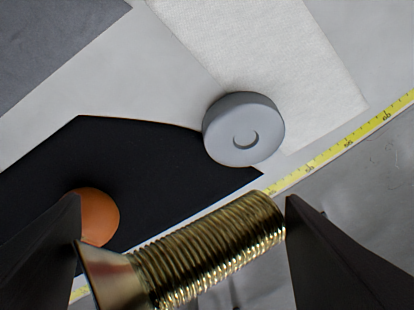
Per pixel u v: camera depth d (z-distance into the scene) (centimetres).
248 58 30.7
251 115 29.9
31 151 32.3
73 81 30.1
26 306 5.3
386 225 183.6
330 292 5.6
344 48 31.4
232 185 36.1
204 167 34.8
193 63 30.5
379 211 177.7
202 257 7.1
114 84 30.5
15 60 28.6
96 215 30.6
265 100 30.9
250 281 190.0
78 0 27.3
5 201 34.6
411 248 196.3
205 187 35.8
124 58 29.7
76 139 32.2
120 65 29.9
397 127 155.1
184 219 37.5
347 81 32.6
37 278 5.7
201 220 8.0
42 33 28.0
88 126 31.8
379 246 191.0
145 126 32.3
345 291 5.2
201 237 7.5
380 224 182.5
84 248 6.6
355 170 162.4
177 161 34.2
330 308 5.6
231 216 8.1
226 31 29.6
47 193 34.5
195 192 36.0
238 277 187.1
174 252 7.2
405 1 30.3
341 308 5.2
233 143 30.9
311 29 30.3
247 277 188.0
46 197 34.7
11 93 29.7
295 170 36.3
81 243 6.8
